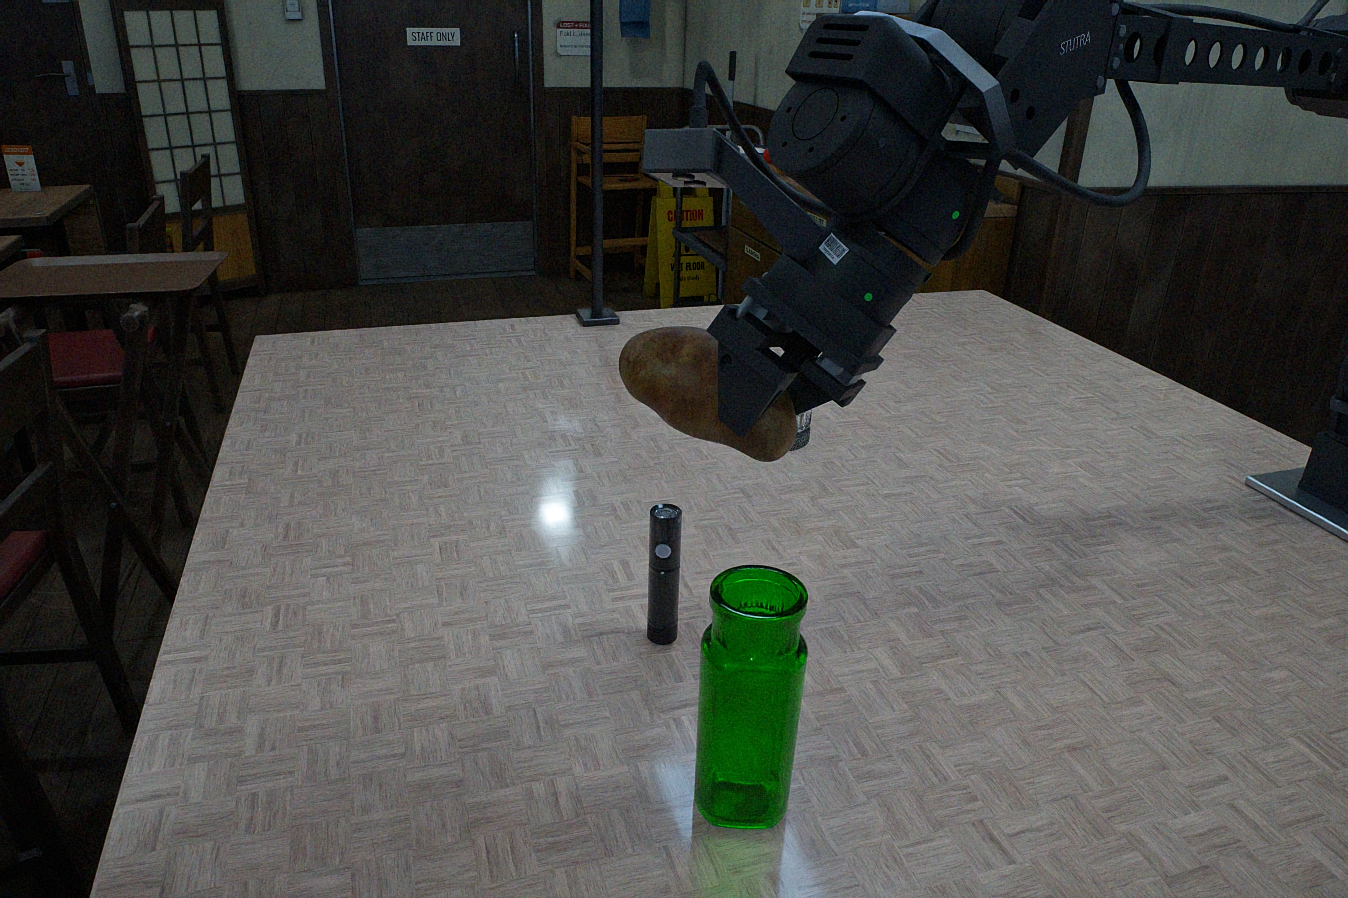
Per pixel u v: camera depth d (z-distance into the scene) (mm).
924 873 549
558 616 775
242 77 4004
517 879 539
